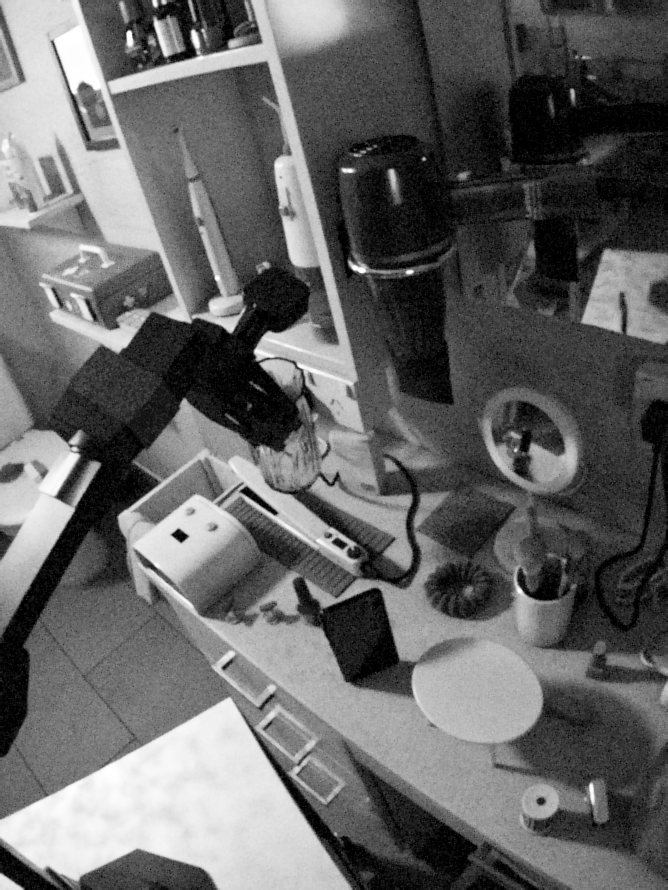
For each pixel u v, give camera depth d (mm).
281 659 768
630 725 592
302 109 509
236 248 889
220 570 850
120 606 1957
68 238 1571
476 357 819
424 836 1169
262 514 977
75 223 1435
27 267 1982
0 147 1557
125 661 1781
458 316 798
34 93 1233
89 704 1679
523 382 785
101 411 418
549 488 691
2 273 2079
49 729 1630
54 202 1359
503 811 559
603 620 702
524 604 659
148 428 434
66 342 2140
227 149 822
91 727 1616
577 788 556
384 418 1052
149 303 1107
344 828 1278
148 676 1723
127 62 676
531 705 566
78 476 403
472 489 917
